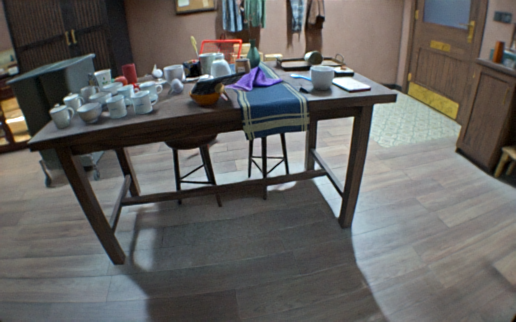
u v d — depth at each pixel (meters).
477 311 0.815
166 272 1.155
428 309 0.880
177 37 2.589
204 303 1.016
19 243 1.259
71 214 1.508
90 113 0.815
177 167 1.465
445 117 2.534
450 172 1.678
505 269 0.943
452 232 1.212
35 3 1.620
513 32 1.440
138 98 0.839
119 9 2.149
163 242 1.320
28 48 1.779
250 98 0.924
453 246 1.133
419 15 2.595
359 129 1.048
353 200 1.245
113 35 1.993
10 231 1.340
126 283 1.091
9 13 1.585
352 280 1.066
